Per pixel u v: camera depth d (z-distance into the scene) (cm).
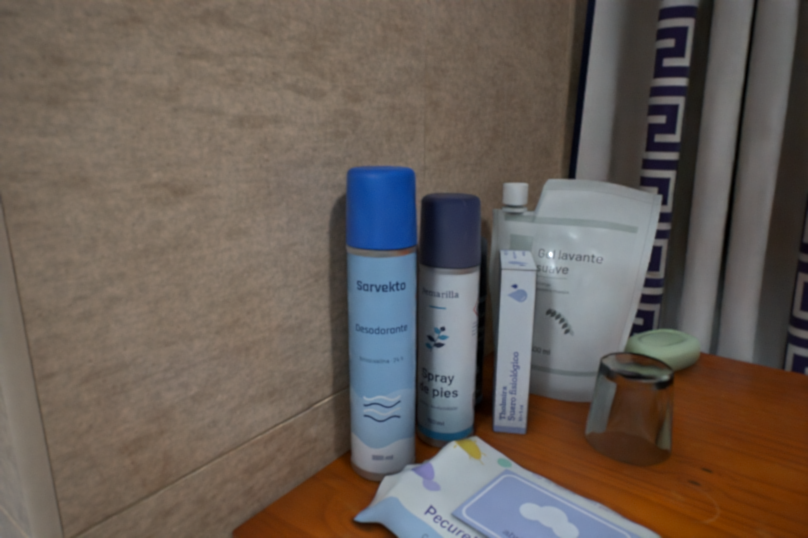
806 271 55.0
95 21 22.4
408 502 31.6
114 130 23.7
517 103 55.4
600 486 36.2
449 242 36.3
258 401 32.9
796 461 39.1
